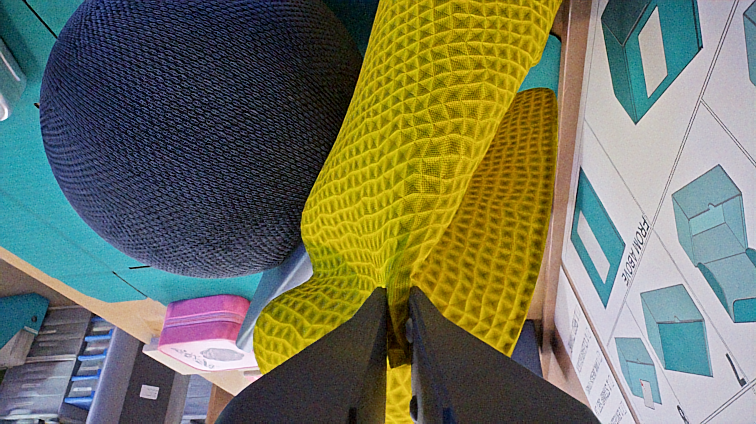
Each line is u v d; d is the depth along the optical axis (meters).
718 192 0.220
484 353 0.099
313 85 0.222
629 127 0.284
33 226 0.489
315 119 0.223
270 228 0.229
